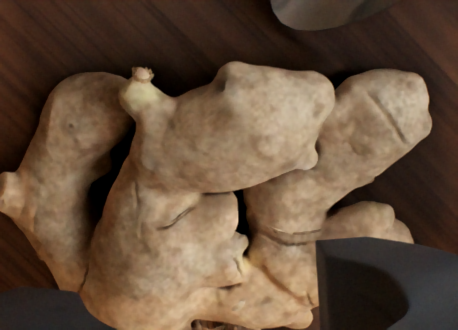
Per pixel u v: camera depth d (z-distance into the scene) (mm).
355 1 310
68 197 346
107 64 342
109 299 339
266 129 300
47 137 337
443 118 326
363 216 325
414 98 308
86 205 350
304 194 323
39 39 344
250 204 330
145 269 329
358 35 320
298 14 314
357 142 311
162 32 333
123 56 340
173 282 332
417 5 313
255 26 326
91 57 342
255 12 324
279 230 329
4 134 362
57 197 345
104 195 364
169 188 320
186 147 308
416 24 315
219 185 313
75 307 209
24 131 360
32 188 345
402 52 320
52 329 197
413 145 315
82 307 208
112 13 334
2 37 346
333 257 230
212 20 328
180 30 332
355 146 312
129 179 325
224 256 331
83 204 350
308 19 314
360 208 326
